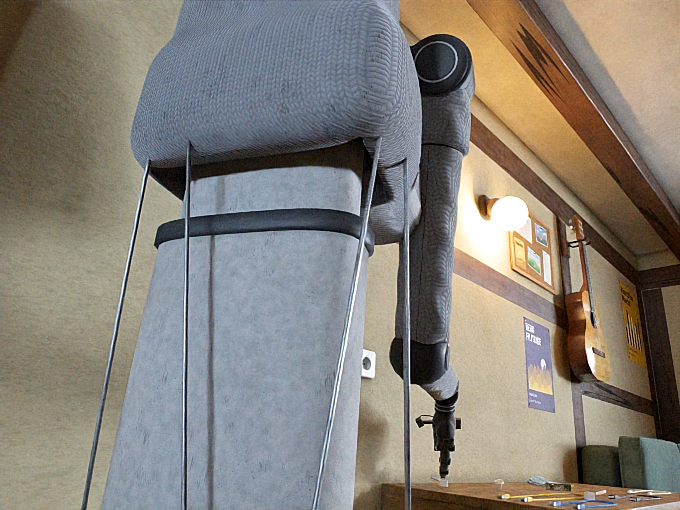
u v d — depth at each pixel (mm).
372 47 634
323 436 530
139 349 645
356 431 586
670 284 3898
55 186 936
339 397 552
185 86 700
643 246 3971
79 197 965
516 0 1750
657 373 3769
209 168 737
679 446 2767
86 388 901
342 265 606
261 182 690
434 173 906
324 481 515
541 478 1891
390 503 1357
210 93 676
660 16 1911
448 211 915
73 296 919
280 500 505
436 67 912
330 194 659
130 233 1025
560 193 3062
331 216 617
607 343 3123
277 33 678
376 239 907
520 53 1985
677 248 3626
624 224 3632
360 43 635
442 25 2056
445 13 1997
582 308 2575
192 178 752
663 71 2183
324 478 516
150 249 1050
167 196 1105
